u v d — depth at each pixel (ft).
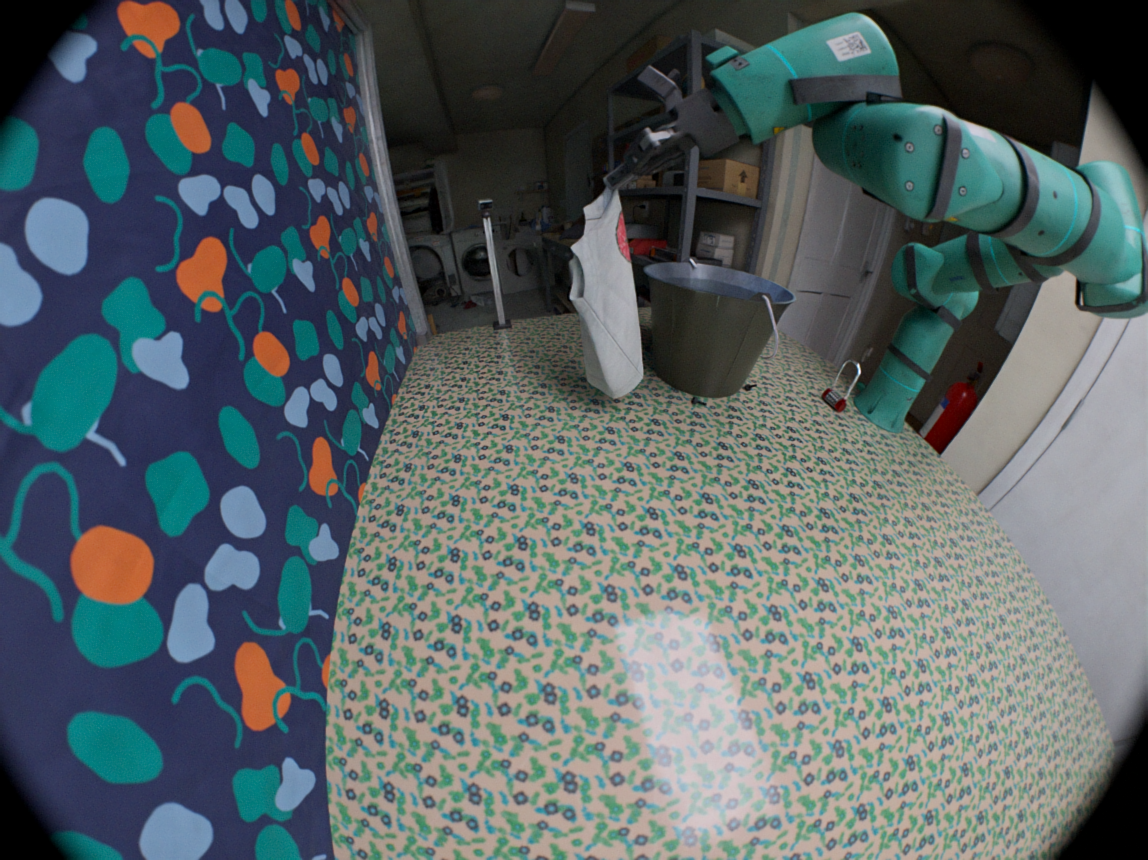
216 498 0.566
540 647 0.941
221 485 0.593
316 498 1.079
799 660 0.779
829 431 1.674
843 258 3.681
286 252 0.913
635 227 4.408
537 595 1.087
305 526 0.968
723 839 0.385
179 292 0.415
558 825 0.493
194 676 0.301
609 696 0.804
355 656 0.876
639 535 1.258
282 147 0.687
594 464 1.582
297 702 0.595
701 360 1.769
